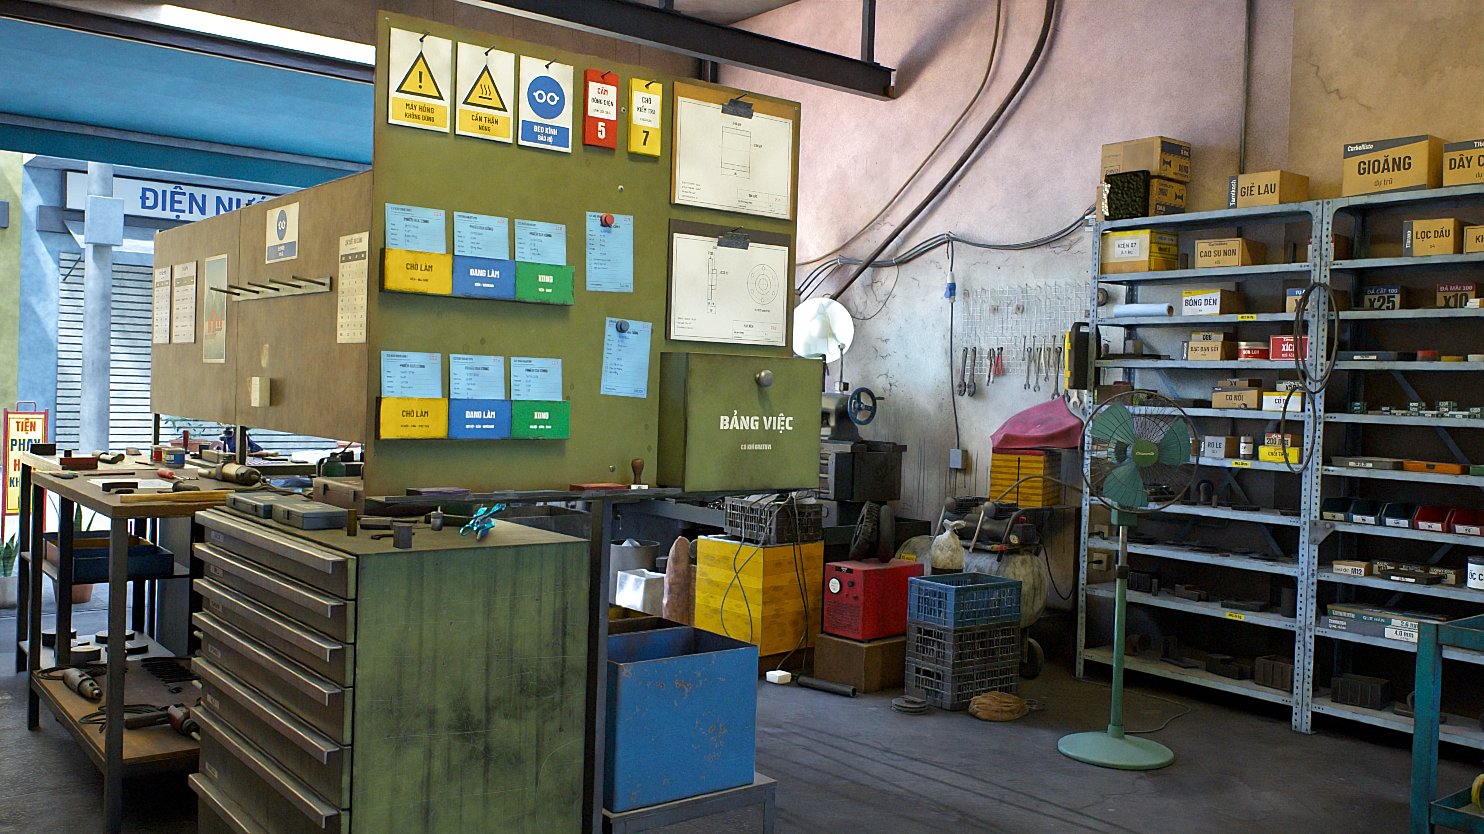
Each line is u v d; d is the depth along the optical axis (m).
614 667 2.483
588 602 2.415
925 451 6.537
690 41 5.917
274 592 2.335
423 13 6.979
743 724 2.670
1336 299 4.494
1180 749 4.330
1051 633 5.888
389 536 2.360
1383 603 4.693
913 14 6.651
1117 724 4.235
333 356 3.526
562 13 5.486
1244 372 5.144
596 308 2.378
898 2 6.740
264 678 2.453
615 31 5.614
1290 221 4.963
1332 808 3.749
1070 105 5.846
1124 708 4.878
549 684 2.368
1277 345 4.752
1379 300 4.619
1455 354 4.507
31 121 7.243
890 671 5.082
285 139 7.873
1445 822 2.065
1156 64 5.489
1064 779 3.946
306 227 3.714
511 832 2.328
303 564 2.289
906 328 6.658
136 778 3.661
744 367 2.480
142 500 3.254
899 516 6.678
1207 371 5.275
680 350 2.503
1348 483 4.748
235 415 4.239
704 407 2.422
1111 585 5.406
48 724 4.179
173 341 4.859
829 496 5.579
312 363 3.657
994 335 6.130
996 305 6.146
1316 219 4.579
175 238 4.873
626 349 2.423
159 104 7.165
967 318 6.324
